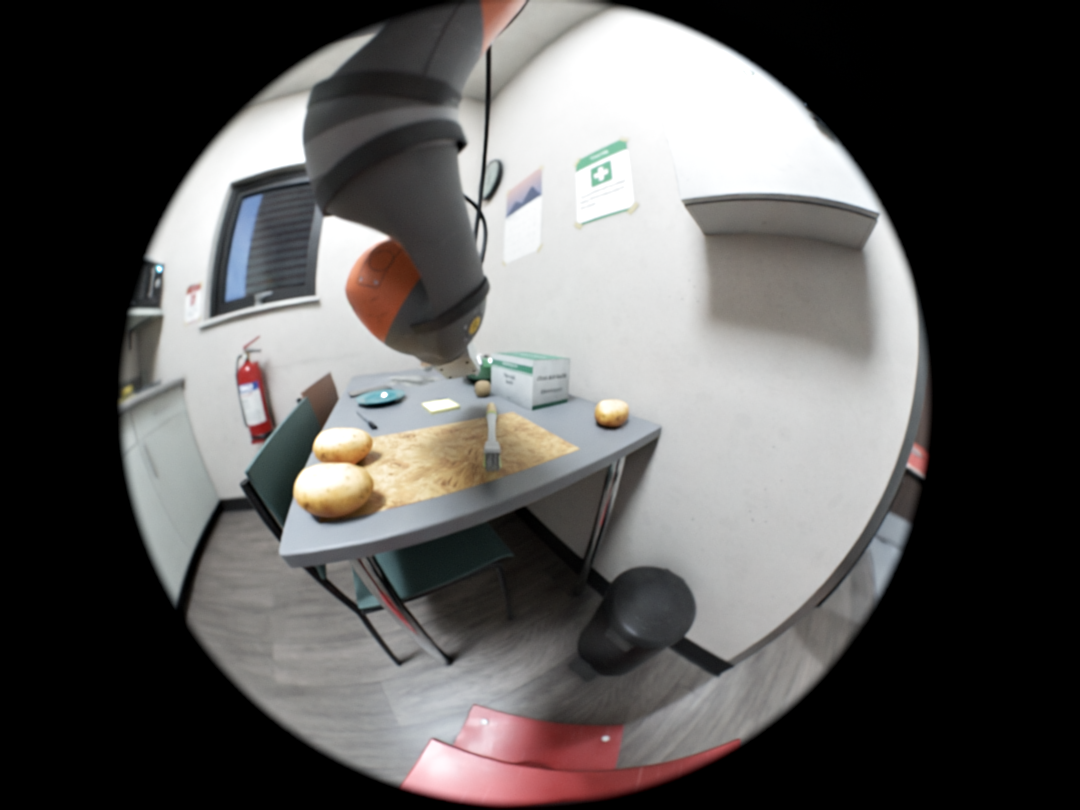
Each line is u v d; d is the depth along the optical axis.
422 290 0.202
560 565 0.857
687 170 0.201
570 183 0.564
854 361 0.118
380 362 1.119
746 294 0.288
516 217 0.831
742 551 0.312
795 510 0.223
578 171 0.521
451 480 0.290
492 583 0.760
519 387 0.599
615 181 0.440
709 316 0.365
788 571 0.198
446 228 0.149
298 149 0.356
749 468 0.323
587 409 0.597
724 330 0.345
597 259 0.568
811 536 0.175
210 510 0.409
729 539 0.346
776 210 0.136
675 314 0.429
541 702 0.299
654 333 0.482
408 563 0.416
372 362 1.093
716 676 0.218
